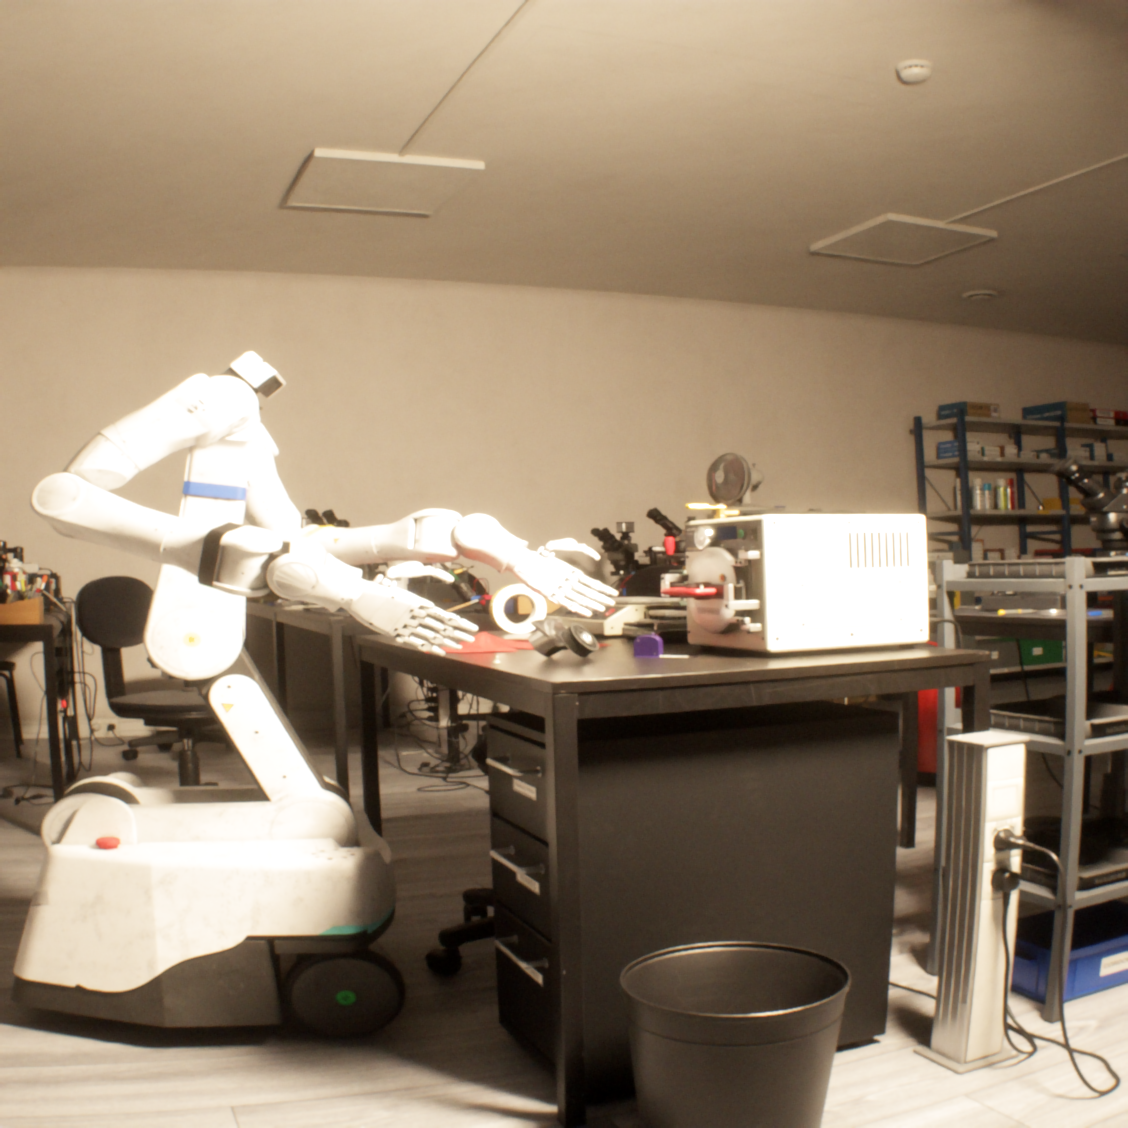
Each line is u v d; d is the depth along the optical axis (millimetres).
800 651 1781
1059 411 6746
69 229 4550
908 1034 1657
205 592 1842
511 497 5901
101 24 2688
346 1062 1611
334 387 5604
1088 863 1835
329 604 1586
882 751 1638
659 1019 1225
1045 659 6566
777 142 3829
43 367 5105
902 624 1748
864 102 3428
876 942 1626
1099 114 3397
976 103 3385
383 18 2806
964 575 1984
